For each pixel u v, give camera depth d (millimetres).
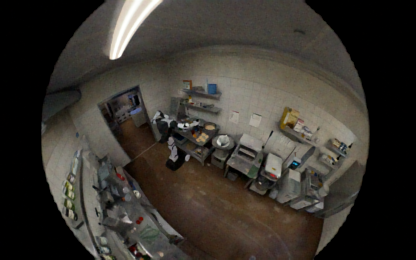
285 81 1037
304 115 1047
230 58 1390
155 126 3035
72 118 731
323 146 903
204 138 2204
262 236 1031
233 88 1710
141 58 1487
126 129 4183
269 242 857
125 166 2426
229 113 2086
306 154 1234
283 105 1255
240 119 1986
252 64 1234
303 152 1289
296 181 1289
